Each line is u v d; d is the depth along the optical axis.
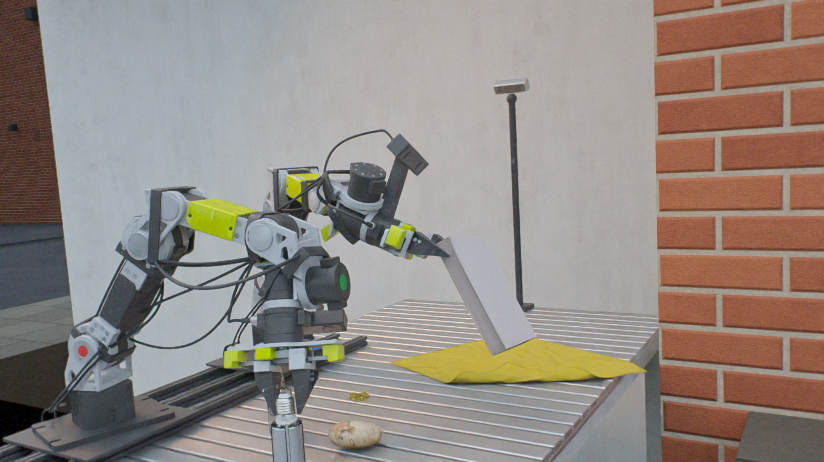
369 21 2.451
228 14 2.765
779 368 1.334
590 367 1.360
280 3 2.633
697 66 1.340
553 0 2.123
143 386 3.301
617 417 2.183
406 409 1.193
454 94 2.323
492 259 1.166
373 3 2.434
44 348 5.030
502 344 1.032
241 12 2.731
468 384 1.304
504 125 2.250
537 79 2.177
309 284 0.973
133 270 1.050
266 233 0.965
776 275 1.316
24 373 4.416
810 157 1.266
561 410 1.149
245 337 2.935
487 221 2.320
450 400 1.224
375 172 1.112
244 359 1.004
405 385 1.318
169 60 2.956
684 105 1.359
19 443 1.077
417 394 1.265
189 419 1.177
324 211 1.188
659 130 1.387
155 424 1.118
